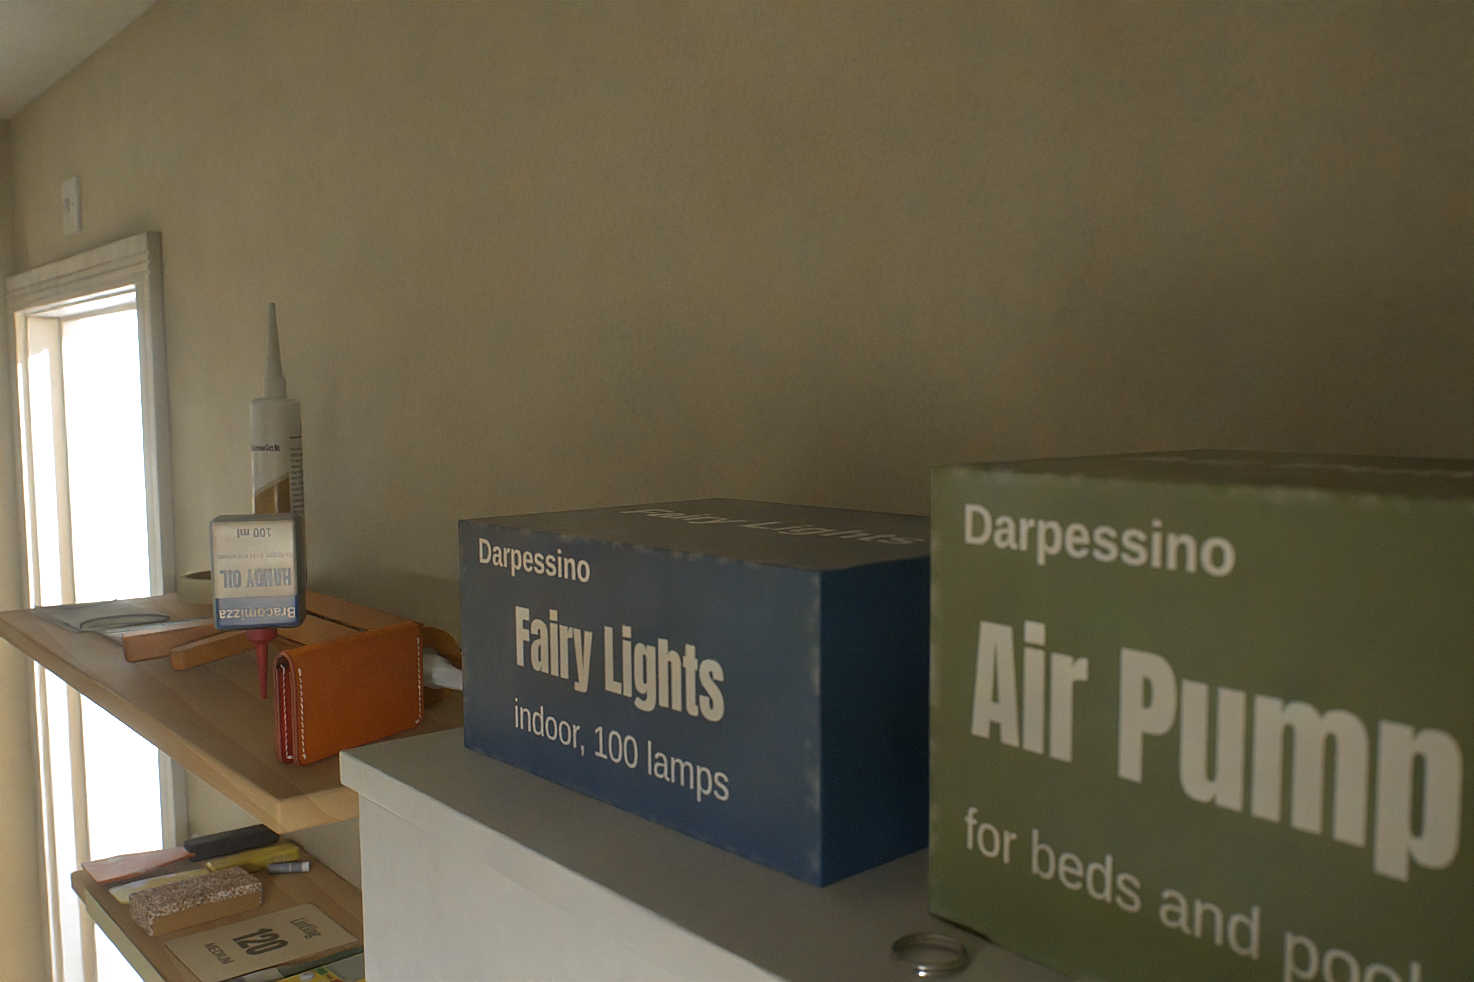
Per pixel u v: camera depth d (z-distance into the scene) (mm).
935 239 683
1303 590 333
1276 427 545
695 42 826
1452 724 304
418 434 1161
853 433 739
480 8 1031
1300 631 334
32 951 2486
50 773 2430
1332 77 518
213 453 1596
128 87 1780
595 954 500
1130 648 378
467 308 1078
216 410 1578
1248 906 351
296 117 1332
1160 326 584
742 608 501
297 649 768
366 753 662
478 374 1070
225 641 1007
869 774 494
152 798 2634
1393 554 313
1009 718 418
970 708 432
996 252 653
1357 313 516
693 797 532
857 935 438
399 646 837
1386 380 509
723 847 519
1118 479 378
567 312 961
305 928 1223
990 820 428
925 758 516
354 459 1272
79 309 2170
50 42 1850
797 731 483
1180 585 363
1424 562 307
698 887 482
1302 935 339
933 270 686
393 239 1176
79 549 2423
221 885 1268
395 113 1158
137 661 1030
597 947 498
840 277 739
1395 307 505
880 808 499
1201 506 356
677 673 534
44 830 2429
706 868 501
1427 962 312
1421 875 312
